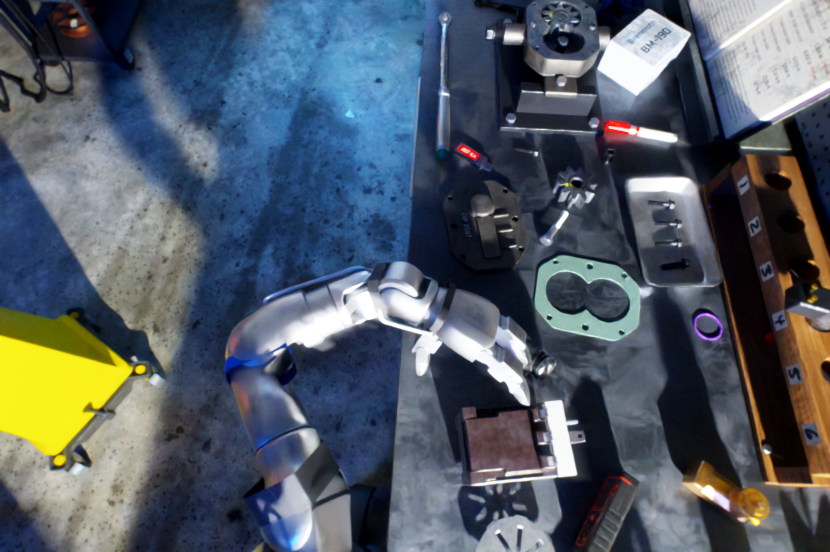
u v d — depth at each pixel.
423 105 0.984
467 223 0.856
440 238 0.857
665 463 0.701
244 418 0.532
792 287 0.650
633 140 0.946
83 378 1.410
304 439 0.517
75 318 1.637
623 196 0.892
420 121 0.967
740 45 0.919
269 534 0.478
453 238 0.844
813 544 0.659
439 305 0.575
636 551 0.655
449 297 0.585
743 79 0.895
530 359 0.645
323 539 0.470
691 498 0.682
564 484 0.691
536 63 0.898
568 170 0.878
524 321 0.793
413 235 0.860
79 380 1.401
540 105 0.938
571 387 0.748
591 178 0.909
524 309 0.802
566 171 0.886
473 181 0.907
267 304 0.587
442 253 0.845
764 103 0.849
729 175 0.826
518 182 0.906
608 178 0.909
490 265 0.822
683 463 0.701
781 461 0.691
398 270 0.583
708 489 0.650
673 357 0.766
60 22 2.115
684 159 0.926
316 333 0.577
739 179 0.798
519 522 0.645
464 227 0.853
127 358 1.590
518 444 0.597
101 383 1.478
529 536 0.638
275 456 0.502
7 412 1.254
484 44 1.056
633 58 0.944
